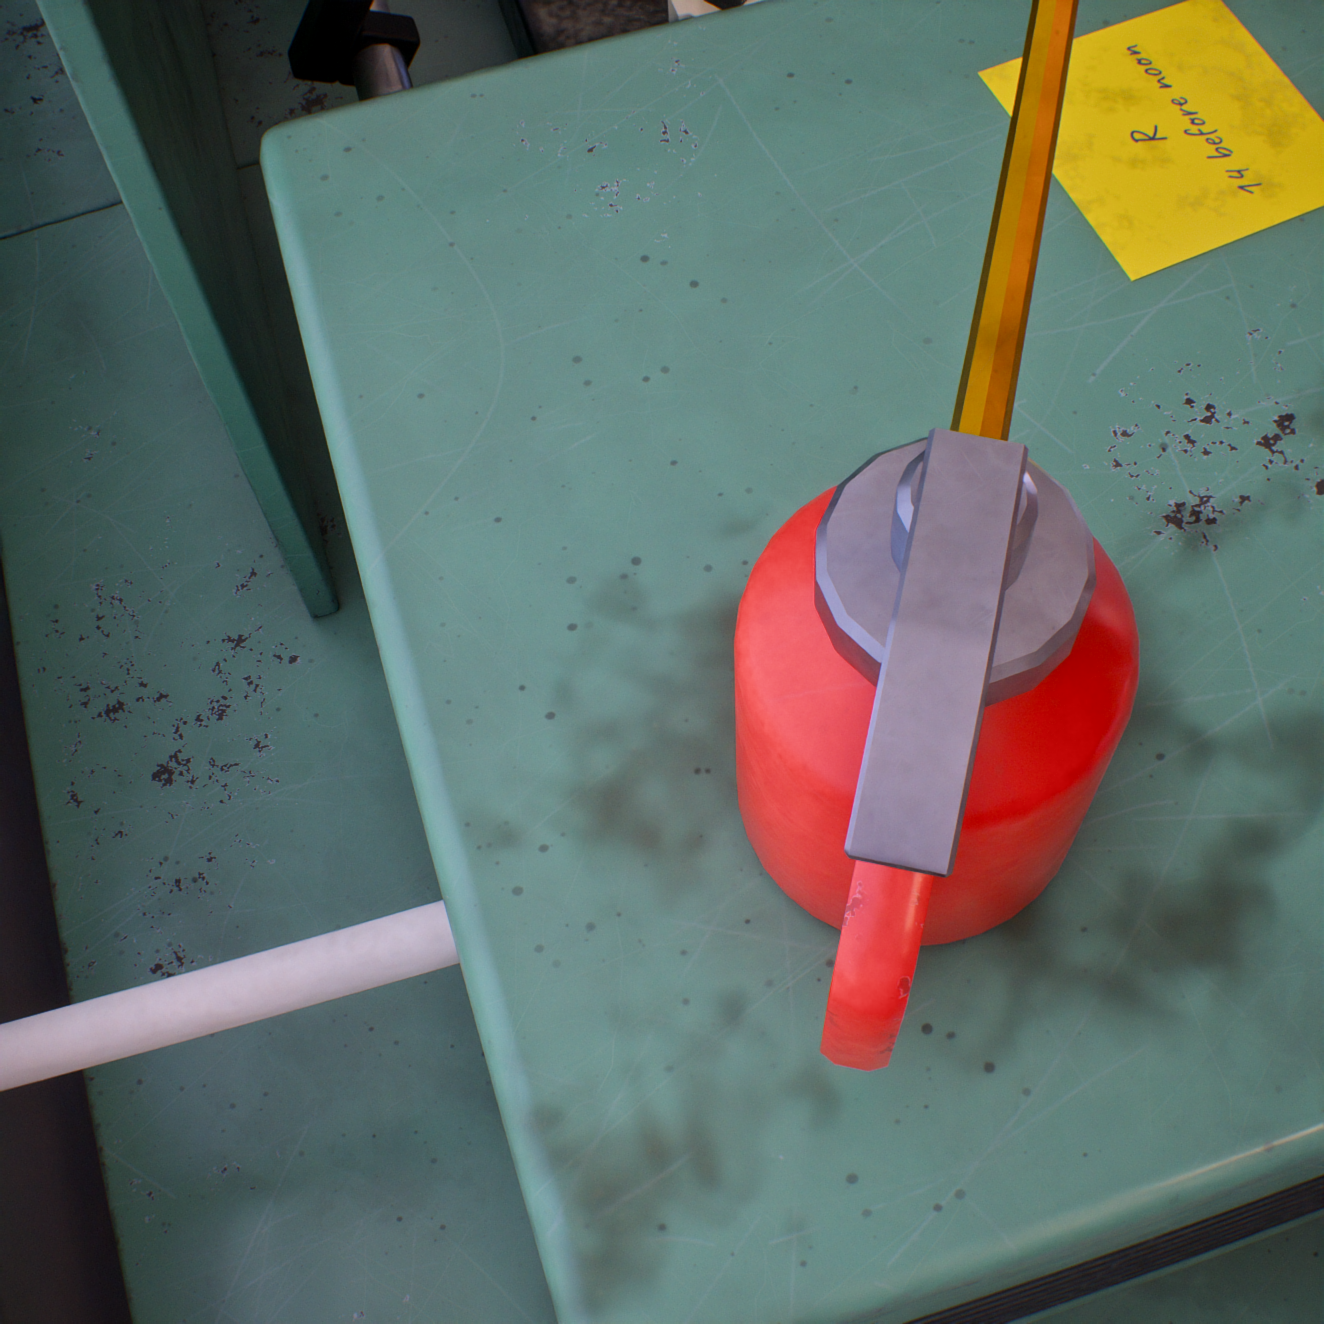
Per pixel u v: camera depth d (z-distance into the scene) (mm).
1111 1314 589
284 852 673
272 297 784
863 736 305
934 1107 356
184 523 736
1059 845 341
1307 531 407
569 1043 365
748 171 458
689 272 445
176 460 750
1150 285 438
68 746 696
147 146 475
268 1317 601
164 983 521
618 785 388
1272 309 434
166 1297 604
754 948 371
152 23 579
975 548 260
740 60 475
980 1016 363
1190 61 469
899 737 251
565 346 437
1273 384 424
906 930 284
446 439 427
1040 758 305
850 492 299
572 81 474
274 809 681
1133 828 379
